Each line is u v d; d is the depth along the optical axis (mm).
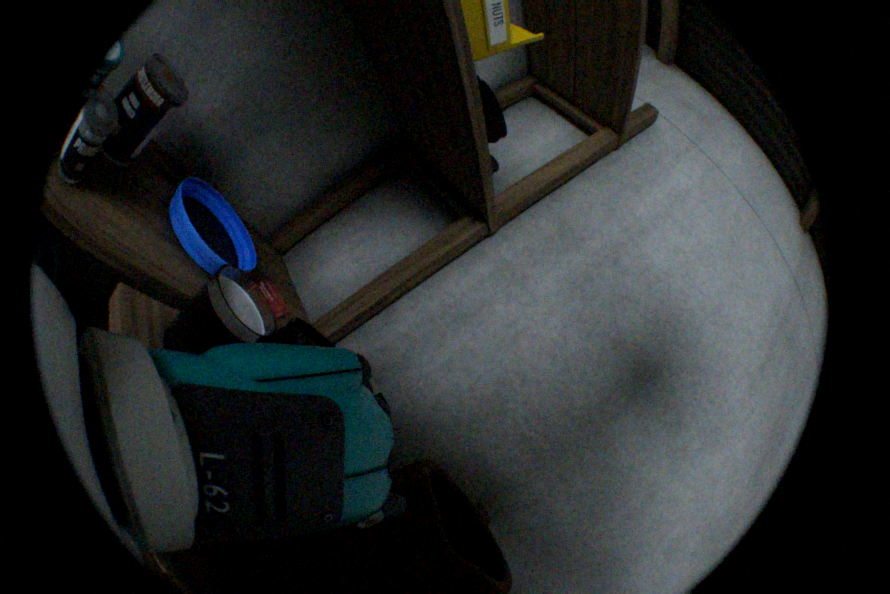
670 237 539
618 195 597
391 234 683
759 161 516
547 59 602
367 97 572
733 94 520
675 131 616
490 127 520
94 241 173
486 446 502
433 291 618
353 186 693
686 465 387
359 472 72
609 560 359
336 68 483
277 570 114
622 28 351
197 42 282
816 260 346
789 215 437
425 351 582
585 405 486
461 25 240
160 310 257
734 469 333
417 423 541
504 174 673
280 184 622
